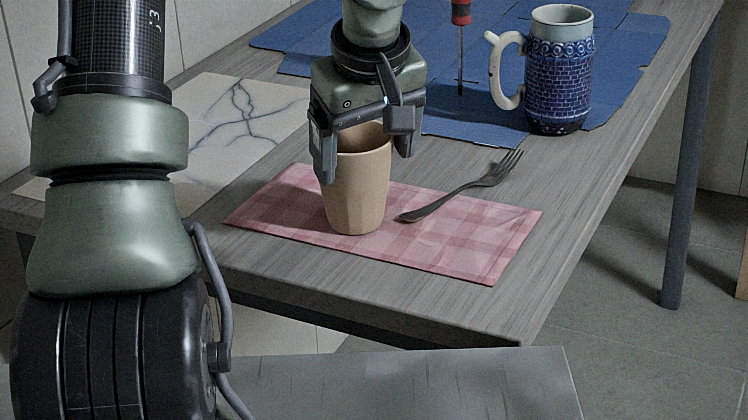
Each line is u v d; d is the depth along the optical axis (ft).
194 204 3.566
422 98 3.015
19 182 3.764
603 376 6.611
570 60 3.748
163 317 1.514
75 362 1.485
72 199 1.544
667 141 8.661
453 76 4.482
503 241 3.269
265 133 4.054
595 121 4.027
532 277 3.098
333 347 6.889
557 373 2.660
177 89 4.482
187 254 1.589
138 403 1.493
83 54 1.598
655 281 7.538
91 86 1.570
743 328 7.003
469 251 3.224
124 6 1.615
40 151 1.556
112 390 1.486
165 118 1.587
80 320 1.511
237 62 4.748
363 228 3.315
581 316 7.190
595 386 6.527
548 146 3.871
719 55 8.118
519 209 3.446
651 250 7.910
